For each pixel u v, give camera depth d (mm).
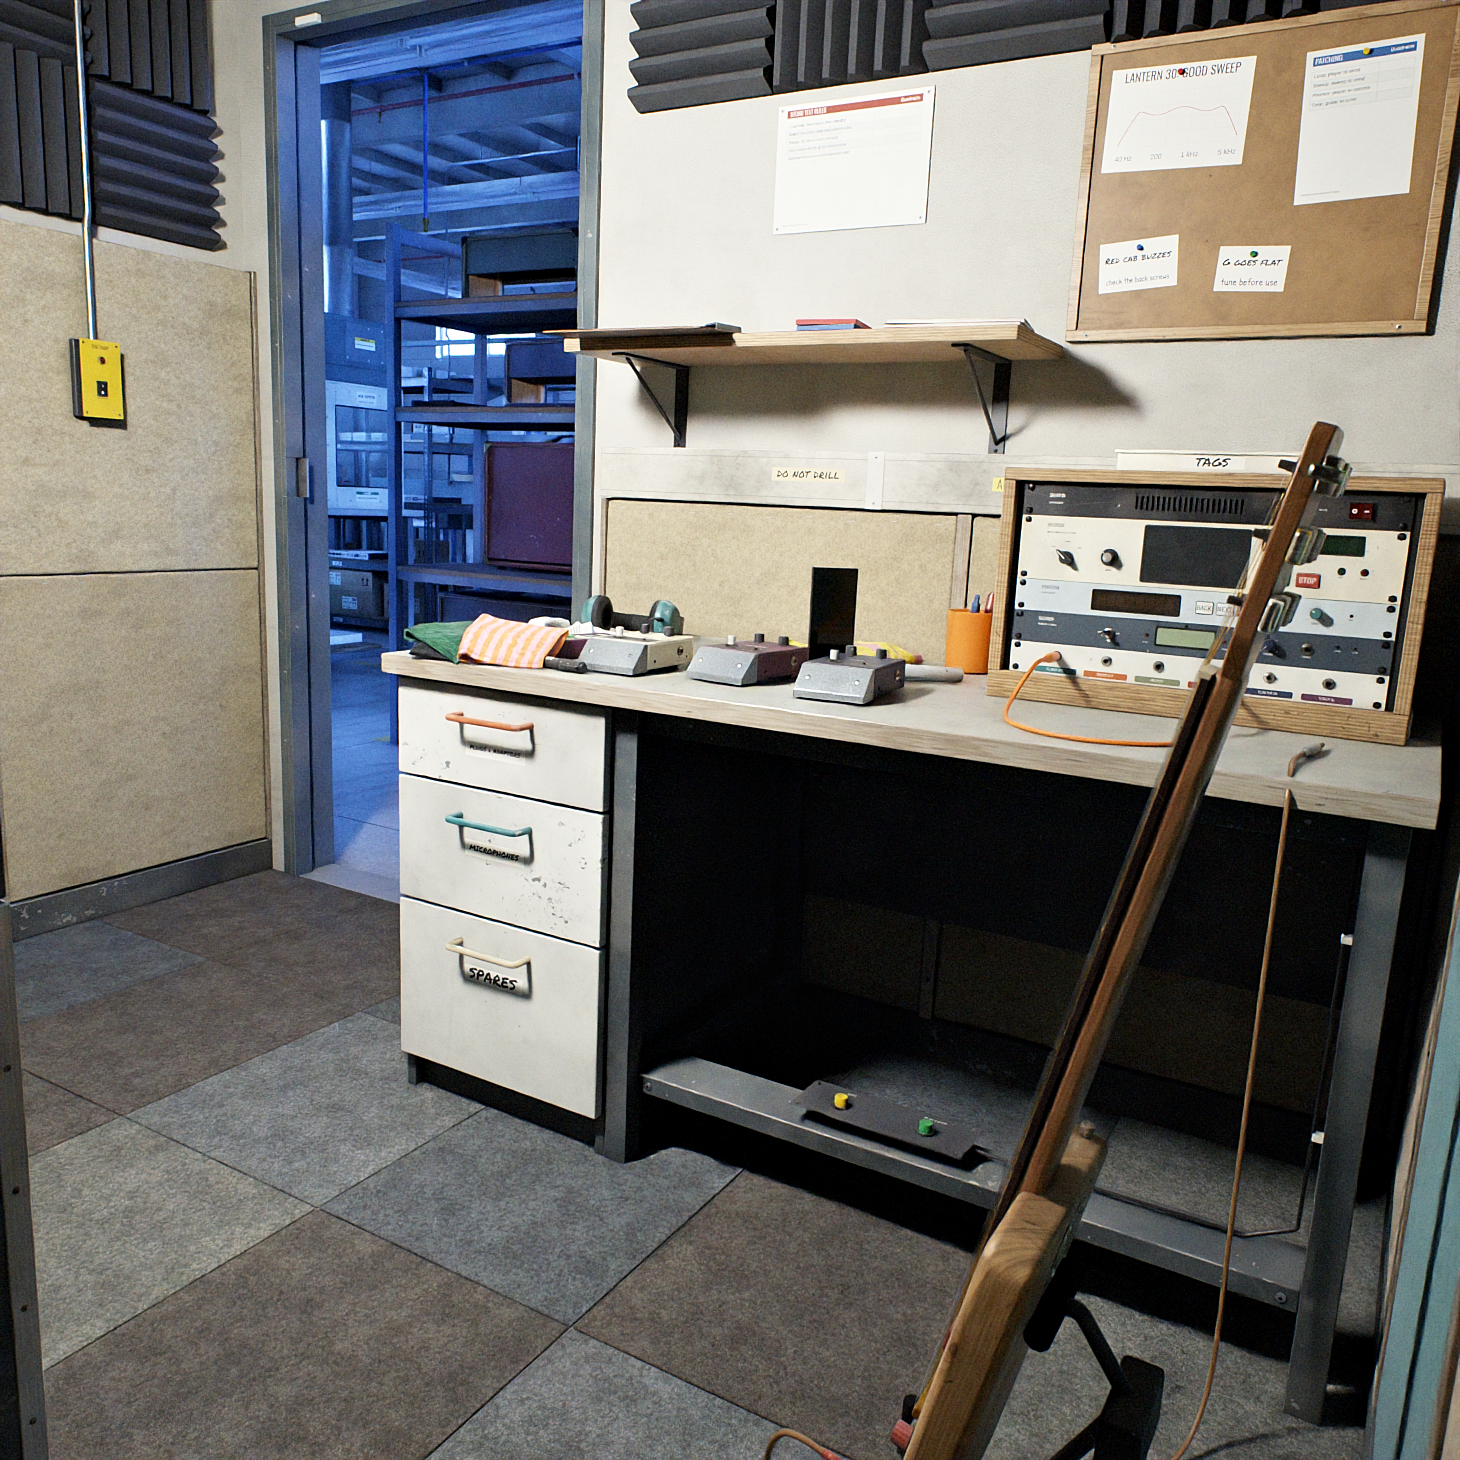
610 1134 1873
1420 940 1817
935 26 2002
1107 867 1991
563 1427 1337
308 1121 1952
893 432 2172
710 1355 1460
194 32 2731
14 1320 1021
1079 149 1946
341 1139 1903
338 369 5968
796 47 2144
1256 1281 1431
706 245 2309
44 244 2501
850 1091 1784
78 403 2586
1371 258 1755
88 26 2534
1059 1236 884
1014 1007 2165
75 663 2677
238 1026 2280
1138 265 1915
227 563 2978
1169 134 1866
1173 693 1625
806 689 1642
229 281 2880
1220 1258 1463
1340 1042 1319
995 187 2021
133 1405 1340
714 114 2263
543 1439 1318
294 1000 2405
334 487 5969
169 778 2918
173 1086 2045
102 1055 2142
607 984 1835
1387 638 1499
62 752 2678
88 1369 1391
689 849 1991
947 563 2113
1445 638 1749
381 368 6203
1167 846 832
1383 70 1715
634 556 2444
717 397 2343
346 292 6178
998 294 2044
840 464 2179
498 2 2584
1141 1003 2048
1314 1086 1926
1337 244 1774
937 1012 2244
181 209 2746
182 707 2923
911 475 2114
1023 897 2071
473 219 11396
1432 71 1687
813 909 2348
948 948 2215
